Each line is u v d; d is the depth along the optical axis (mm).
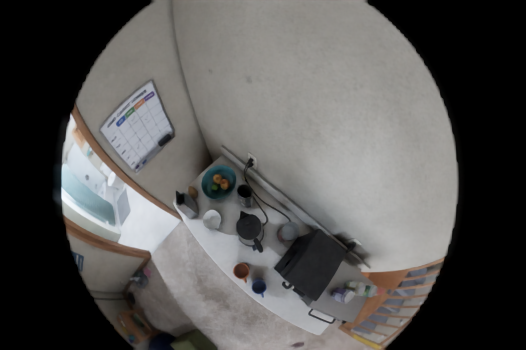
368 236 421
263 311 1095
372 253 448
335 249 424
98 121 220
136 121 523
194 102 807
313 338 778
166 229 1538
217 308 1077
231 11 156
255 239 543
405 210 207
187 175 1320
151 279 1093
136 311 532
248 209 833
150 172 864
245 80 390
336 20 78
